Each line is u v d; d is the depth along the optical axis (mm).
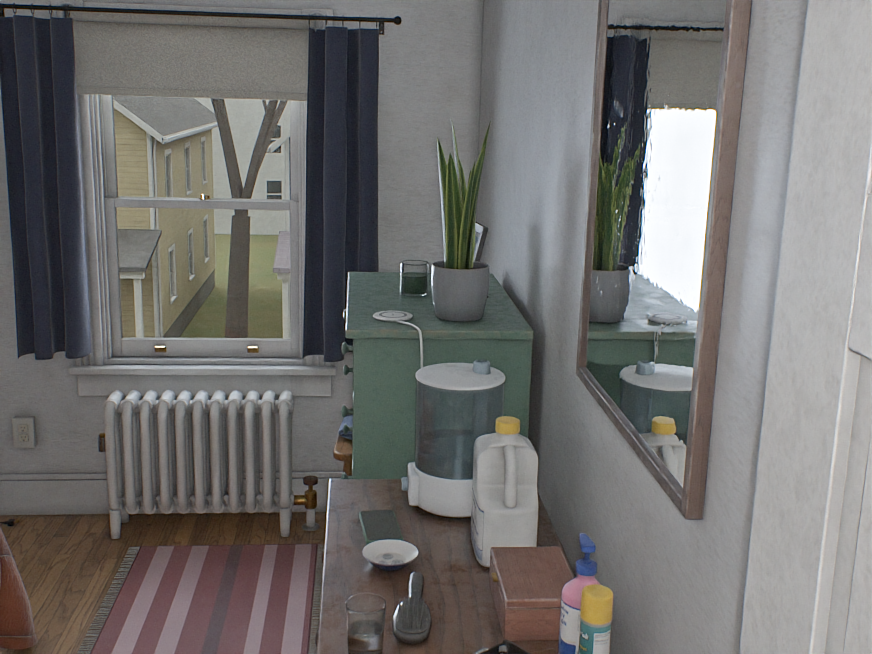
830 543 728
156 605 3404
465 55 3818
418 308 2696
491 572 1852
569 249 2223
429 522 2146
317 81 3730
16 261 3769
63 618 3324
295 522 4079
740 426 1234
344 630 1716
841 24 701
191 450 3997
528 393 2528
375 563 1905
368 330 2448
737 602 1242
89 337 3871
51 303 3831
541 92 2575
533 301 2667
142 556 3748
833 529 726
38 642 3182
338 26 3760
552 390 2403
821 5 729
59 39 3542
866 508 679
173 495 3958
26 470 4066
